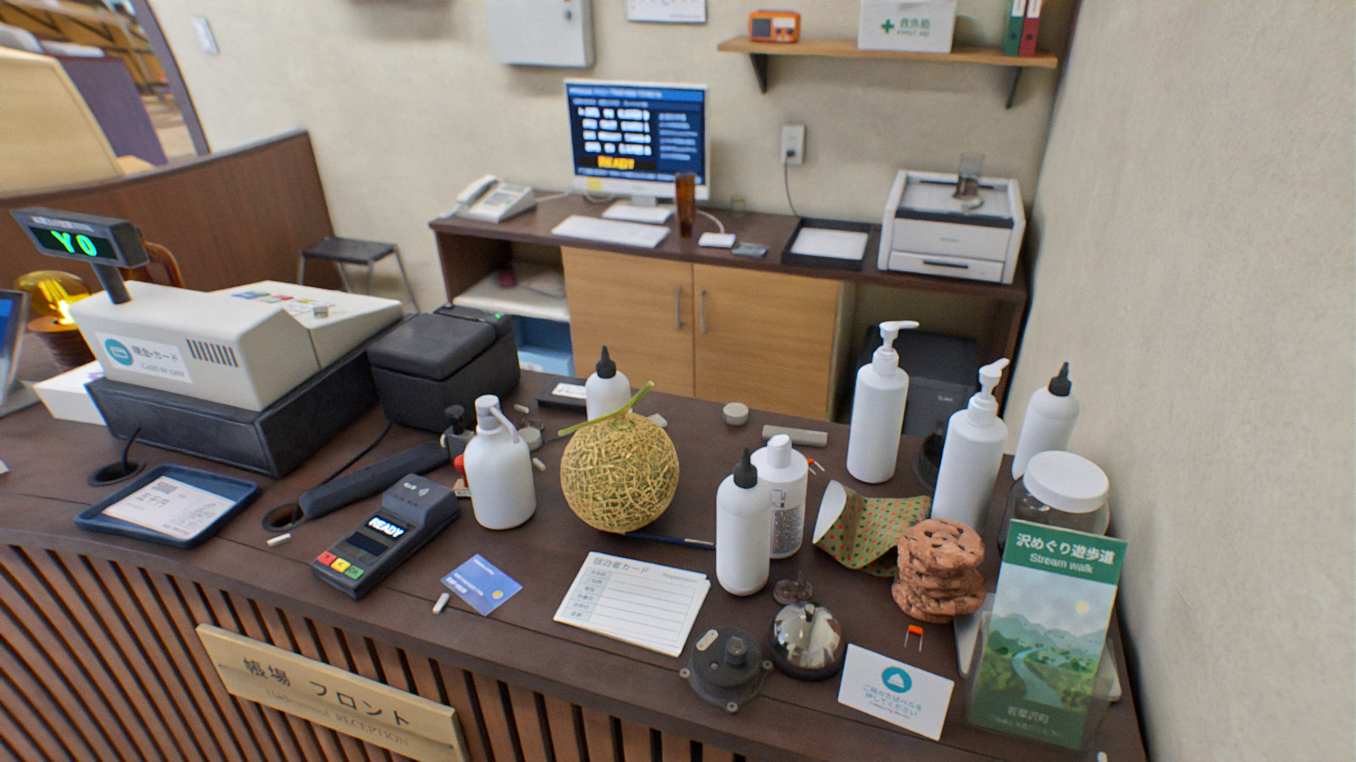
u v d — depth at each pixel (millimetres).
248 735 1153
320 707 995
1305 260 573
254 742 1164
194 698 1157
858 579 867
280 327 1003
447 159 2852
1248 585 579
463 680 857
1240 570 594
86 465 1060
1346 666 473
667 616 813
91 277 2303
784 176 2466
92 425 1147
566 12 2315
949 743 688
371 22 2666
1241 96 748
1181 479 745
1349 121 564
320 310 1101
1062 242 1654
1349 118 565
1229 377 669
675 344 2378
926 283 2017
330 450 1088
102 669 1174
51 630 1145
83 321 1020
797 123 2369
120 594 1037
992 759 673
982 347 2521
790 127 2353
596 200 2656
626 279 2316
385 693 914
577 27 2355
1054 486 798
